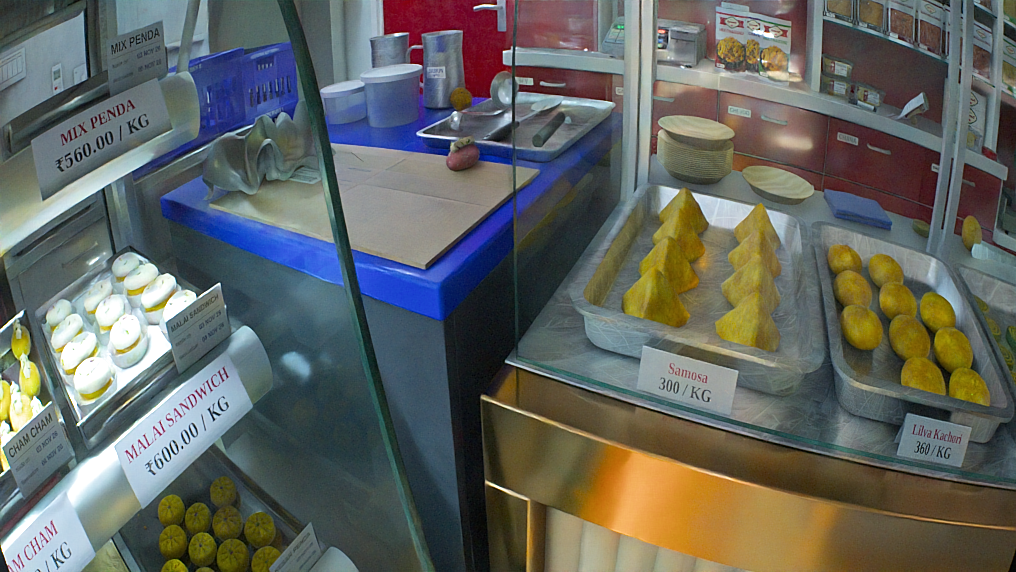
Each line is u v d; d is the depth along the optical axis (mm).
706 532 380
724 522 369
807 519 330
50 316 366
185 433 335
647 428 408
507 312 578
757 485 345
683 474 374
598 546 489
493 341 555
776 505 341
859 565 314
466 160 663
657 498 393
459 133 828
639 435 402
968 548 249
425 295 449
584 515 437
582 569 516
